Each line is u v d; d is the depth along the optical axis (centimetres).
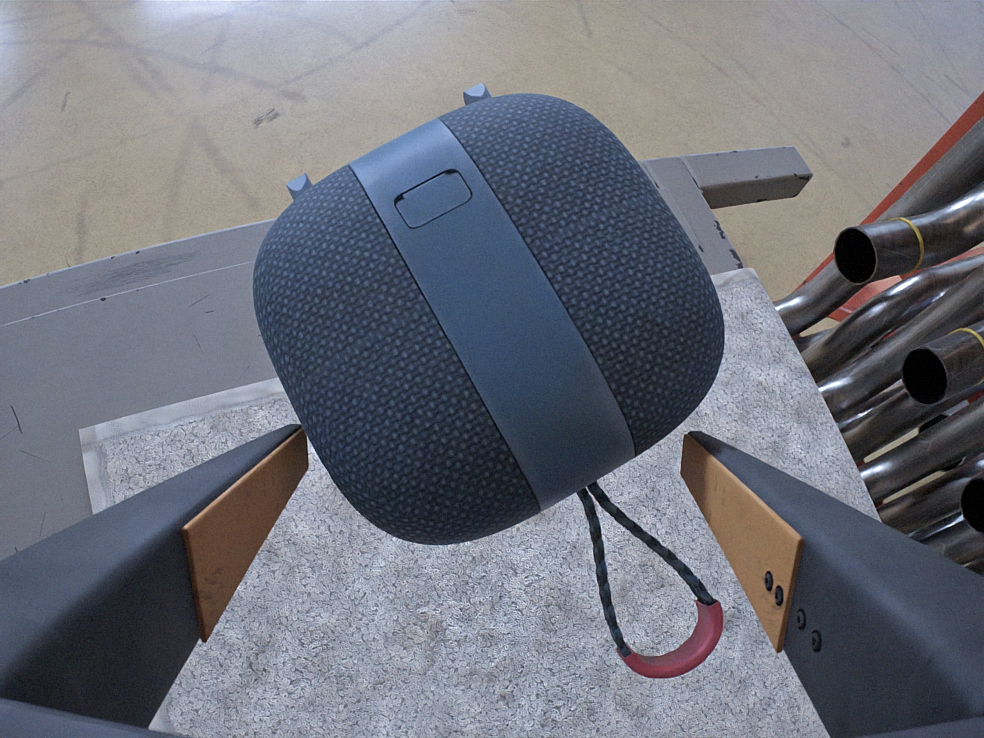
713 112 206.1
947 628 6.8
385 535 29.0
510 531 30.3
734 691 29.0
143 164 154.6
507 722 26.6
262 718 24.7
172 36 175.2
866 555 9.2
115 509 10.6
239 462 13.9
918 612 7.4
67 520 26.5
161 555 9.6
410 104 179.5
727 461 14.7
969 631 6.7
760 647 30.1
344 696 25.8
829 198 201.6
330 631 26.8
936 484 66.2
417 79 184.4
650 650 29.1
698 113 204.0
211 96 167.8
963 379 44.5
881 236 47.6
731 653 29.7
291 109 170.8
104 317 30.7
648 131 194.6
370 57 184.9
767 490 12.6
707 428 34.6
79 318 30.4
